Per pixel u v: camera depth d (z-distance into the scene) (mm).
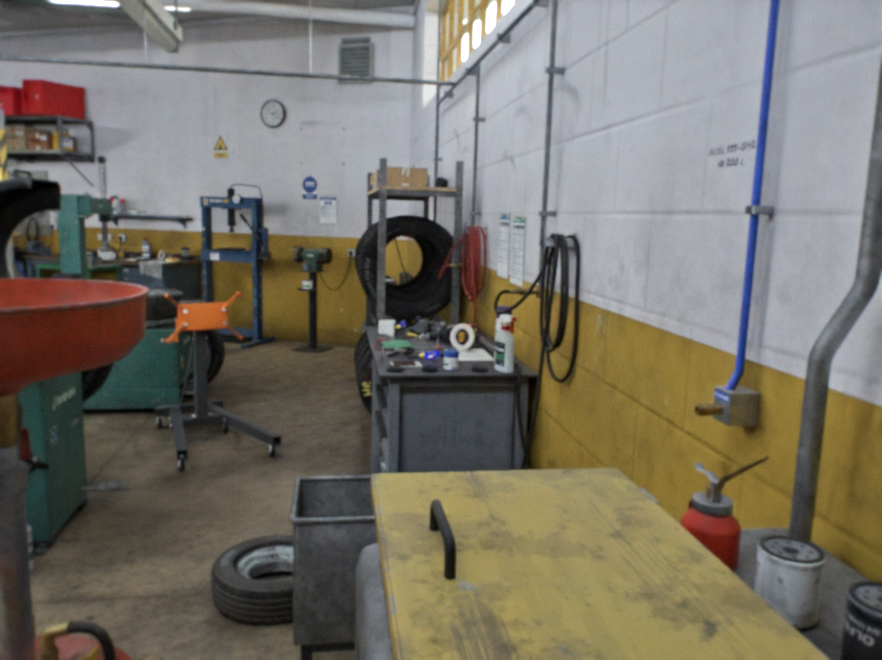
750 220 1331
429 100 6557
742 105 1427
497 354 2838
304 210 8025
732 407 1355
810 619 853
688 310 1638
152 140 8516
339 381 6364
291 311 8255
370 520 2129
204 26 8072
